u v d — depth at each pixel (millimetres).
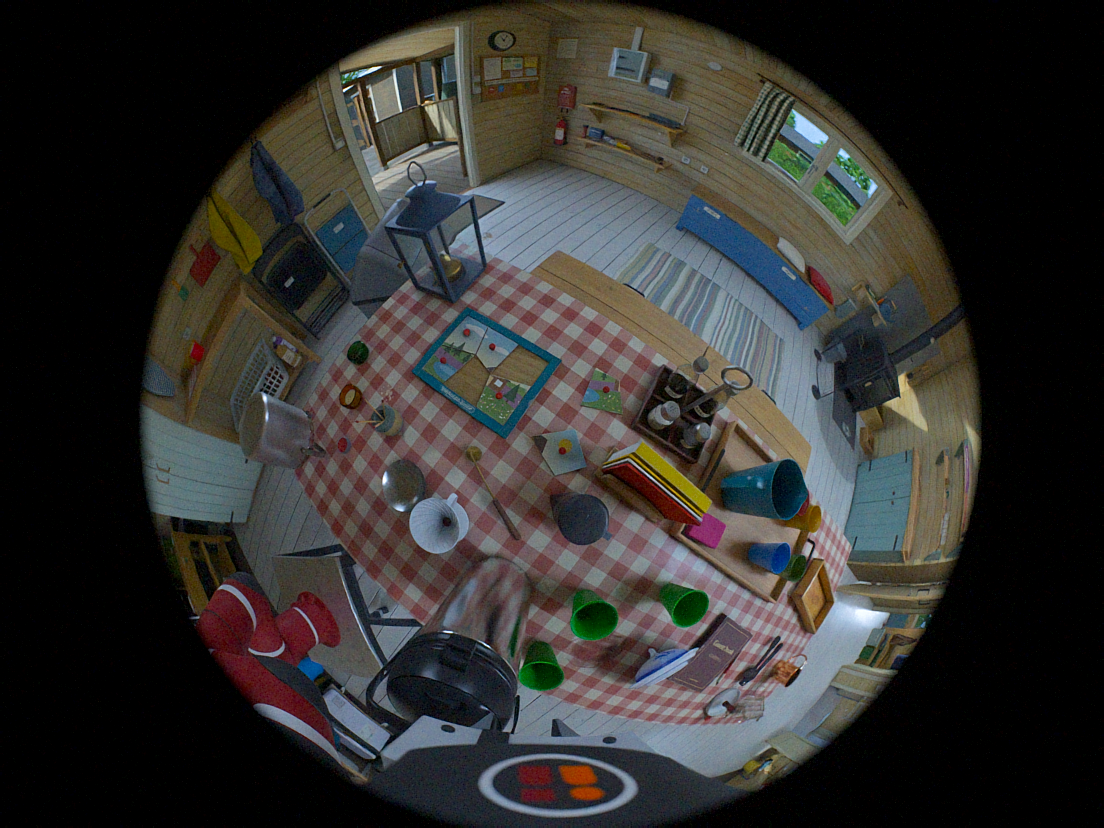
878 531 824
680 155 1363
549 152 1980
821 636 970
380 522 463
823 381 1601
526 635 430
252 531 906
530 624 438
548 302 623
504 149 1659
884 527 772
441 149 2250
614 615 370
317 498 454
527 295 624
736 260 1709
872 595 557
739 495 457
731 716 329
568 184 1927
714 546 463
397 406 530
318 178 605
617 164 1802
